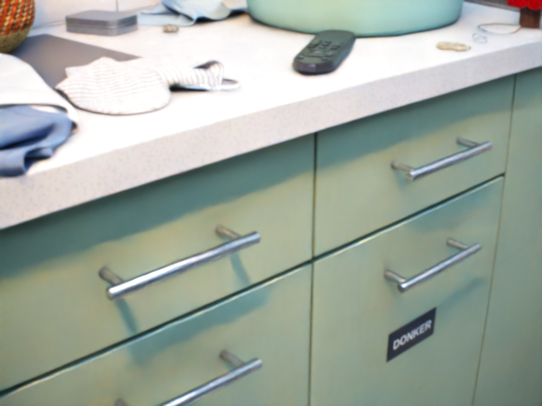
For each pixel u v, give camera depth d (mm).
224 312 795
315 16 980
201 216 735
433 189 986
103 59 775
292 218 822
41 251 627
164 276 670
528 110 1097
